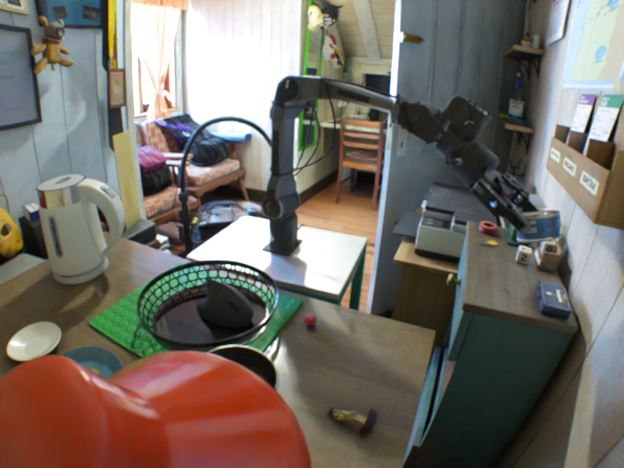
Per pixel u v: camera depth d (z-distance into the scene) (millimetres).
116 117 1270
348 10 2894
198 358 141
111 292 661
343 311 647
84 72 1094
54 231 626
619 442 338
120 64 1239
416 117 587
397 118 610
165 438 83
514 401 599
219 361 144
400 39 1230
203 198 3352
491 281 635
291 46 2630
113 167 1348
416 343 566
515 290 604
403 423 418
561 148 648
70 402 59
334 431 409
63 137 1089
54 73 980
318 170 3513
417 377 495
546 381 554
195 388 113
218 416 106
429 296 1089
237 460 98
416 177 1523
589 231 569
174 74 3064
